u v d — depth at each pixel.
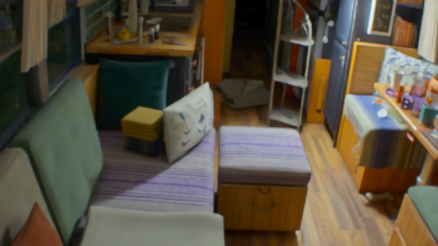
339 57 3.300
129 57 2.479
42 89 1.826
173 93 2.580
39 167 1.372
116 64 2.411
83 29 2.384
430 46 2.813
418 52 3.017
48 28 1.951
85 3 2.276
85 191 1.736
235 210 2.291
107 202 1.840
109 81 2.399
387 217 2.604
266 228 2.348
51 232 1.143
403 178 2.809
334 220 2.562
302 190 2.241
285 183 2.215
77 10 2.371
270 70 5.136
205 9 3.985
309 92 3.740
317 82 3.669
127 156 2.201
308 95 3.753
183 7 3.391
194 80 3.489
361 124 2.804
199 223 1.660
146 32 2.691
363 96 3.130
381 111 2.795
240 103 4.012
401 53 2.943
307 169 2.207
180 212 1.714
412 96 2.421
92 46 2.430
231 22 4.623
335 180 2.984
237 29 7.004
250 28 6.981
